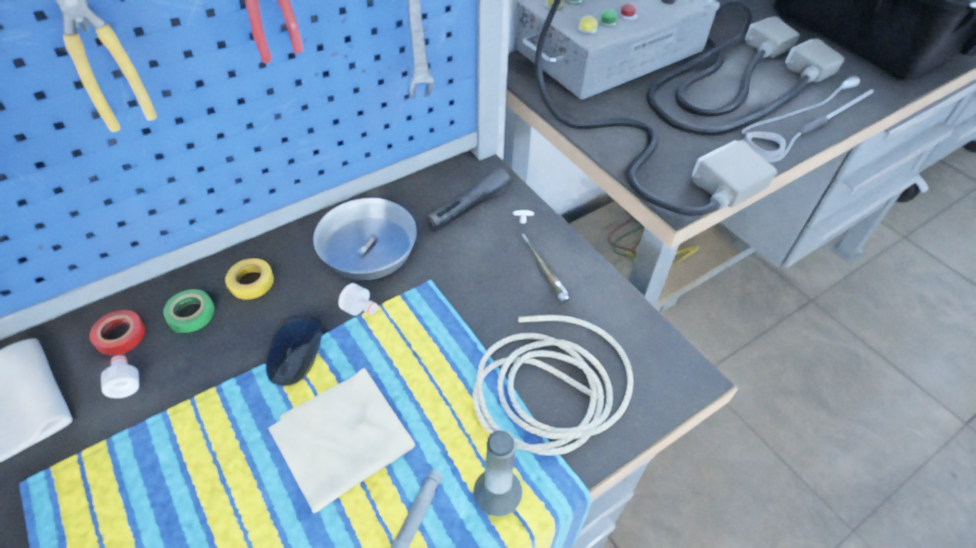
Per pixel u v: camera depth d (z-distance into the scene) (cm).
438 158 101.5
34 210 70.3
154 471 69.9
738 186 97.4
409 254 92.6
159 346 81.3
